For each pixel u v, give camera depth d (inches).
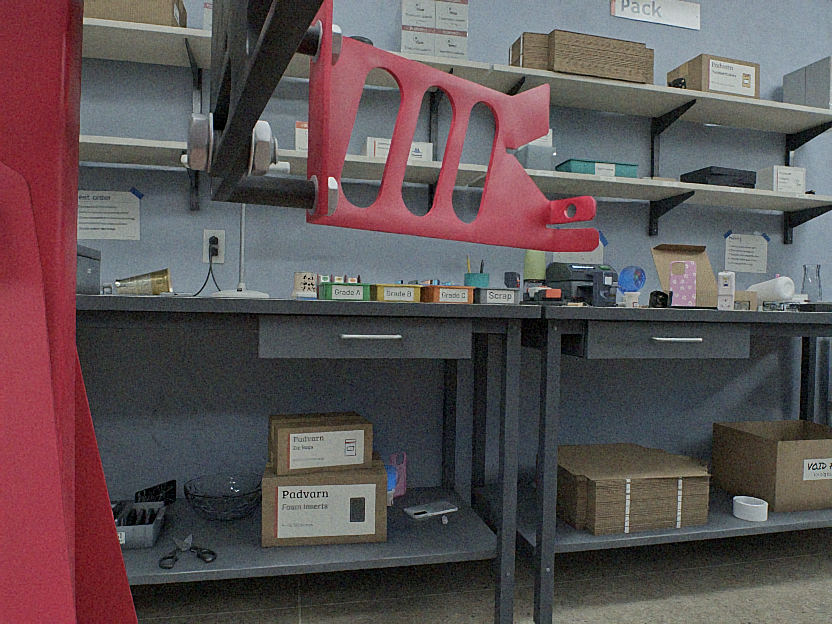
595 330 61.09
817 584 73.50
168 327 52.50
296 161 71.85
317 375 81.45
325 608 66.05
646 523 67.96
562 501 71.04
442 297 58.30
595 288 69.60
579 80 77.85
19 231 8.65
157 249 76.41
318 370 81.47
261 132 16.69
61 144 9.02
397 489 79.11
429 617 64.67
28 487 7.87
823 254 100.99
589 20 89.95
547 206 36.87
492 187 33.64
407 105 29.55
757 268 97.77
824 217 100.91
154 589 69.09
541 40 77.68
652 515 68.10
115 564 13.19
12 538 7.62
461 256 85.90
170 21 66.50
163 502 66.85
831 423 98.66
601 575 75.76
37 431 8.13
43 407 8.25
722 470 84.23
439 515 71.86
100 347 75.04
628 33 91.53
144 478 76.52
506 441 59.89
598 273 69.26
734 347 65.09
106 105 74.65
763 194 84.88
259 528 66.21
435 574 75.26
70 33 9.14
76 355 11.15
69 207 9.59
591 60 77.70
